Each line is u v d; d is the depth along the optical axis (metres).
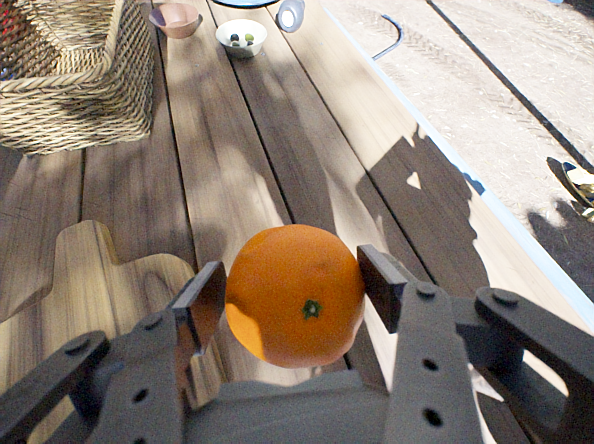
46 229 0.265
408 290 0.066
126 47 0.296
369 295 0.096
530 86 1.647
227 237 0.267
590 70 1.759
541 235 1.108
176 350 0.051
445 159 0.332
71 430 0.056
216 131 0.343
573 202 1.202
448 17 2.080
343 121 0.361
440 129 1.418
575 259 1.057
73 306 0.213
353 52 0.450
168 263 0.234
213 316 0.090
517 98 1.580
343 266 0.090
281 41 0.460
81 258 0.233
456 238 0.276
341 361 0.215
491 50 1.848
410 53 1.794
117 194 0.289
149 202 0.285
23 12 0.356
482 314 0.058
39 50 0.369
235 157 0.322
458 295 0.245
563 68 1.763
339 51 0.450
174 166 0.311
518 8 2.205
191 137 0.336
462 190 0.308
